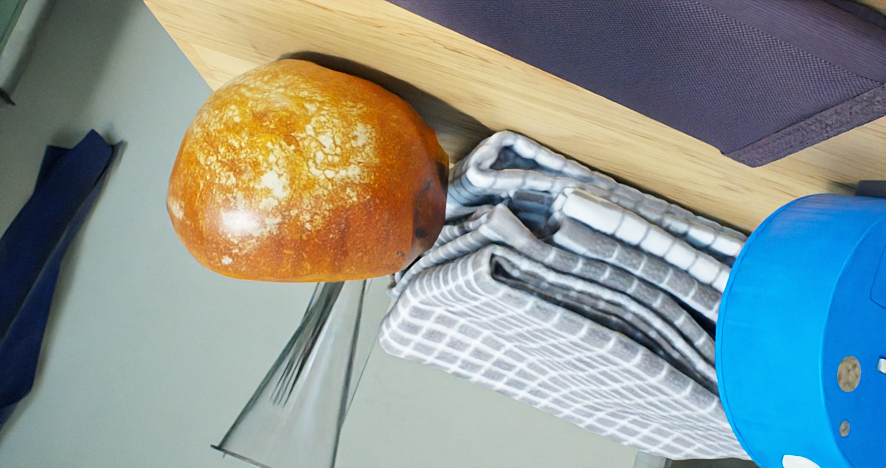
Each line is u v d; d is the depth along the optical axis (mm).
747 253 415
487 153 506
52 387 3024
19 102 3213
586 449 2848
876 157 406
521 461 2858
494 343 584
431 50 462
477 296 510
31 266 2982
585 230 499
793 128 367
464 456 2875
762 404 402
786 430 399
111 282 3070
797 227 410
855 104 338
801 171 440
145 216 3101
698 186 493
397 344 600
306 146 470
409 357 607
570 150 509
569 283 498
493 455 2868
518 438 2871
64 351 3042
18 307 2980
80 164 3036
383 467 2889
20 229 2984
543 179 506
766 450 413
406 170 483
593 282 501
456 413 2900
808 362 386
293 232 468
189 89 3168
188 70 3181
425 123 517
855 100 336
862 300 391
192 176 475
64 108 3194
